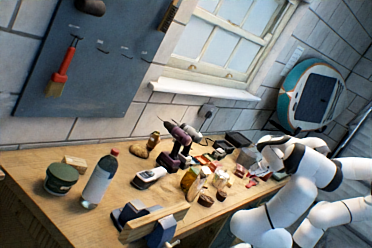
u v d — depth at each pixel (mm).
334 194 5684
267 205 1493
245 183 2553
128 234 1314
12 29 1320
